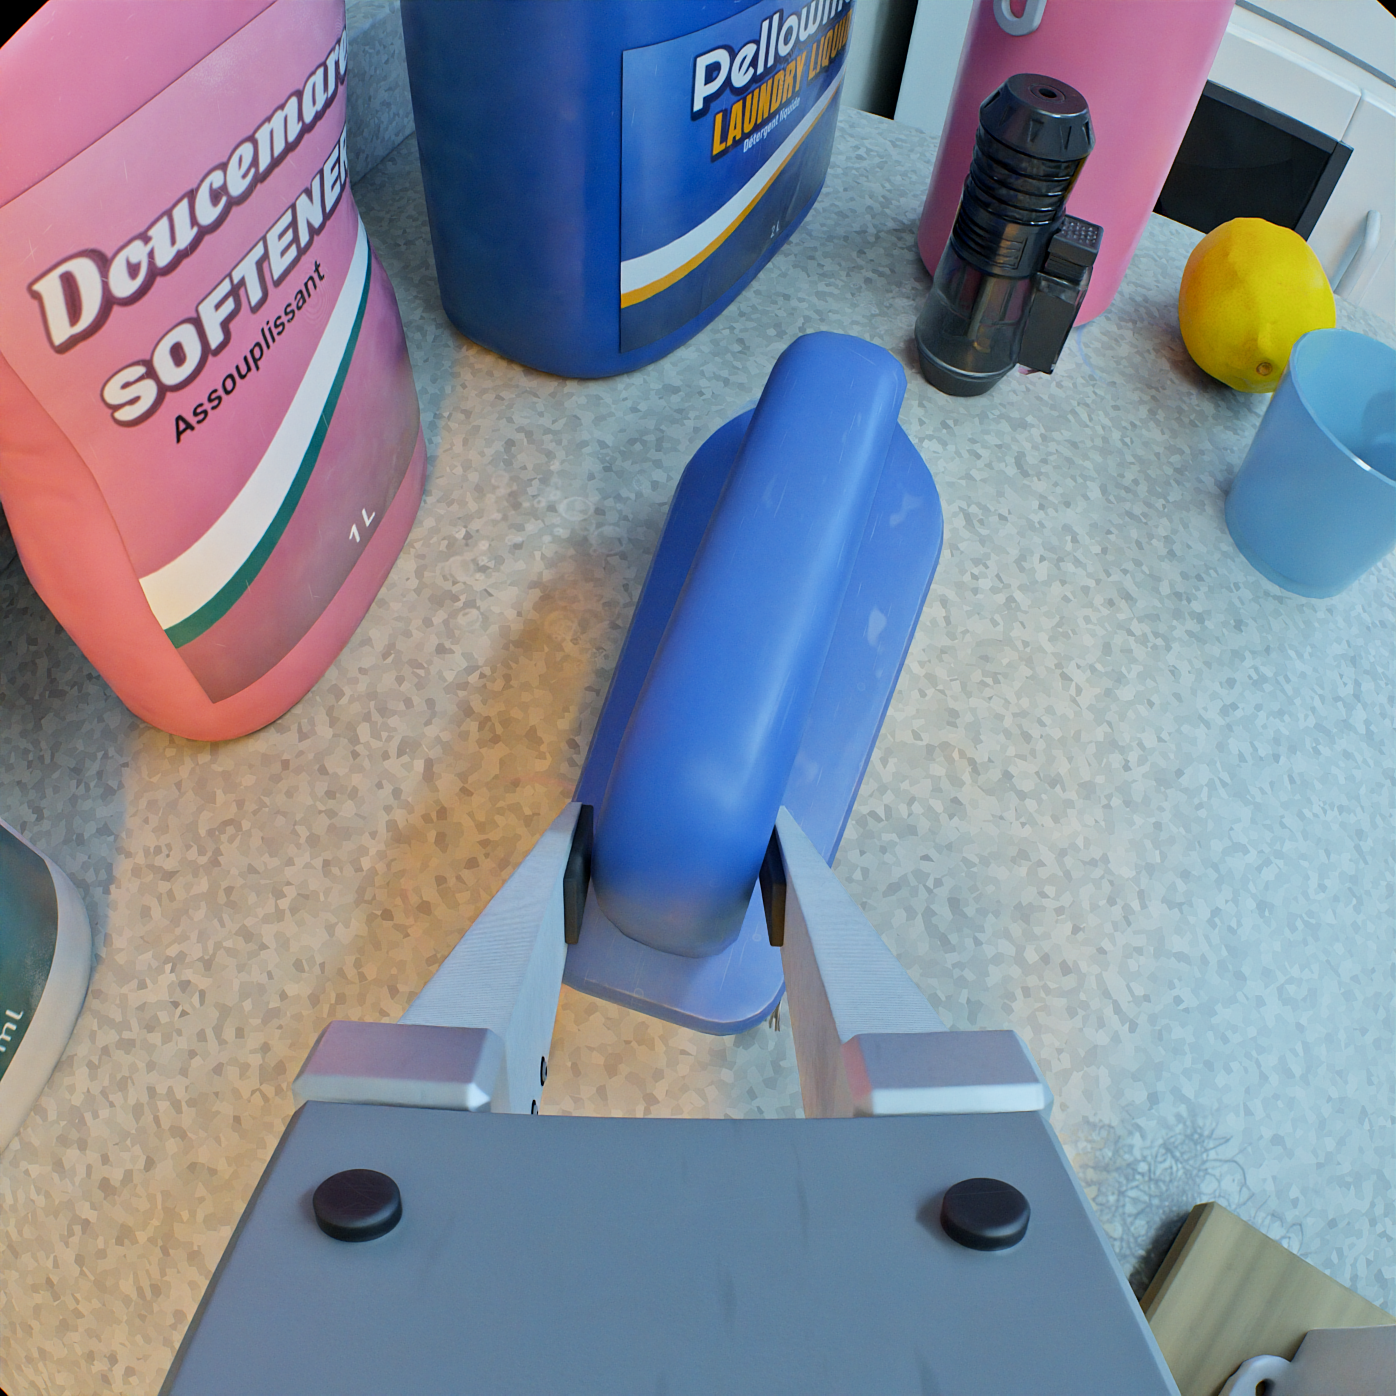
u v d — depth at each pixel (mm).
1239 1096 216
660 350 299
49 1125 197
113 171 121
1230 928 235
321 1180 68
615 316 278
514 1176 70
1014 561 282
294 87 151
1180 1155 210
